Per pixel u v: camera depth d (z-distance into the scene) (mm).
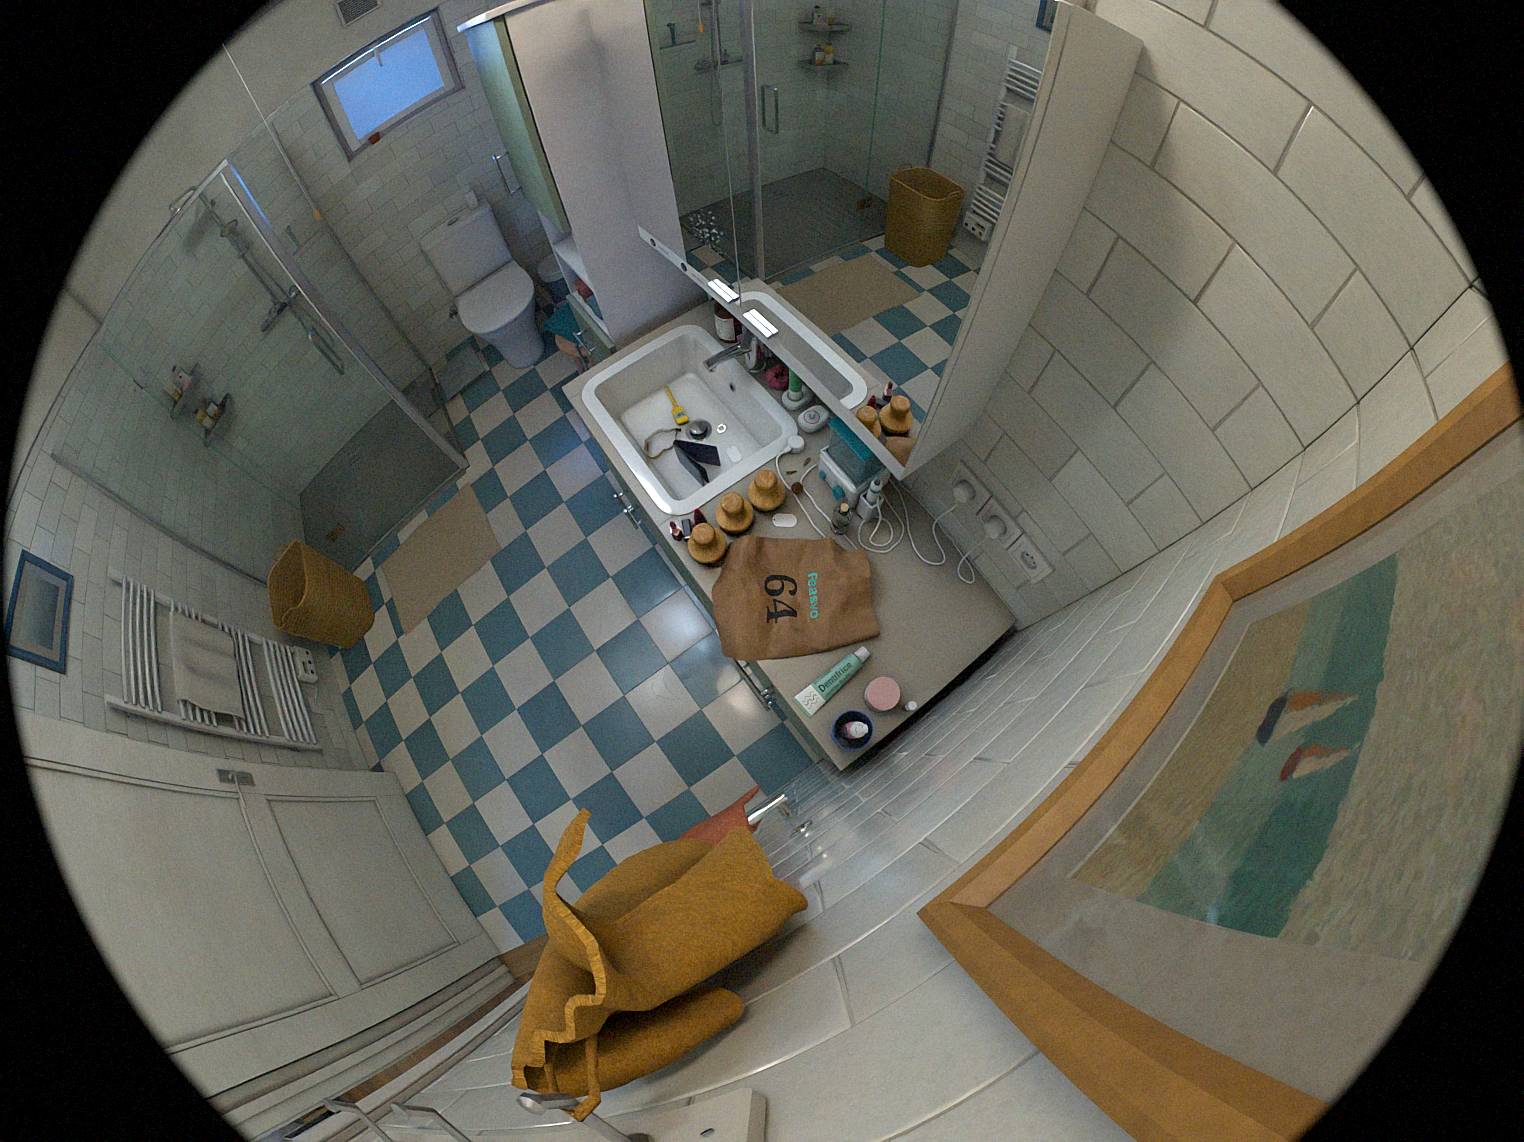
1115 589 638
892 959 233
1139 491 556
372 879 1181
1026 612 997
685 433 1317
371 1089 1003
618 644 1911
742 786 1761
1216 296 288
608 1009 164
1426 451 56
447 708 1840
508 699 1853
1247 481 379
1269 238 182
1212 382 359
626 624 1932
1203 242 259
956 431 752
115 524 476
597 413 1196
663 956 220
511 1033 390
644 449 1282
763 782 1764
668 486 1247
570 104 591
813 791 1154
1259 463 349
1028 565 892
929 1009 163
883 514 1109
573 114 619
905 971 211
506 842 1687
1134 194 289
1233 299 271
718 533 1056
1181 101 149
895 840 442
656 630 1924
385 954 956
